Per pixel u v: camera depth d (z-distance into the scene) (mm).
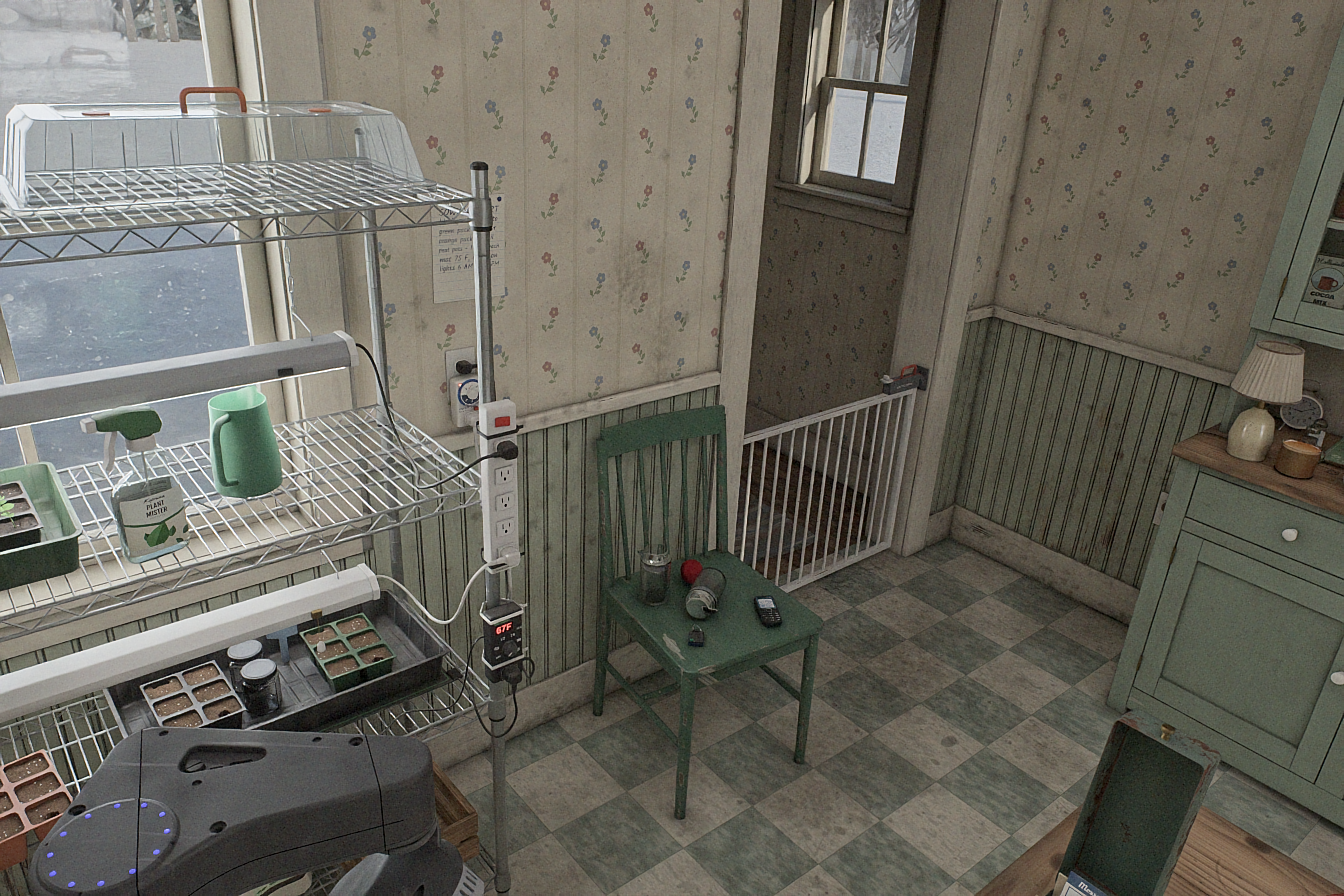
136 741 588
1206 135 2764
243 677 1724
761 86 2371
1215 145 2752
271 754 584
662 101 2223
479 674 2486
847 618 3248
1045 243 3220
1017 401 3431
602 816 2399
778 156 4057
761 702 2828
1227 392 2873
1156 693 2761
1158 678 2747
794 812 2443
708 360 2620
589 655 2726
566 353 2306
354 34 1746
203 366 1464
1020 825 2442
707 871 2262
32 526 1338
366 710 1787
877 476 3426
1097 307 3132
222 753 589
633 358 2446
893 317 3783
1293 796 2527
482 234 1467
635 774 2537
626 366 2441
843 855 2326
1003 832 2418
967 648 3125
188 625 1626
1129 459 3157
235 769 571
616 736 2665
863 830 2401
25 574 1293
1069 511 3376
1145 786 1220
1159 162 2881
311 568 2068
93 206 1208
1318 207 2317
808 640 2435
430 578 2277
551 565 2510
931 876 2282
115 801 542
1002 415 3491
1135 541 3206
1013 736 2748
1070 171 3098
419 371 2073
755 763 2596
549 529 2461
